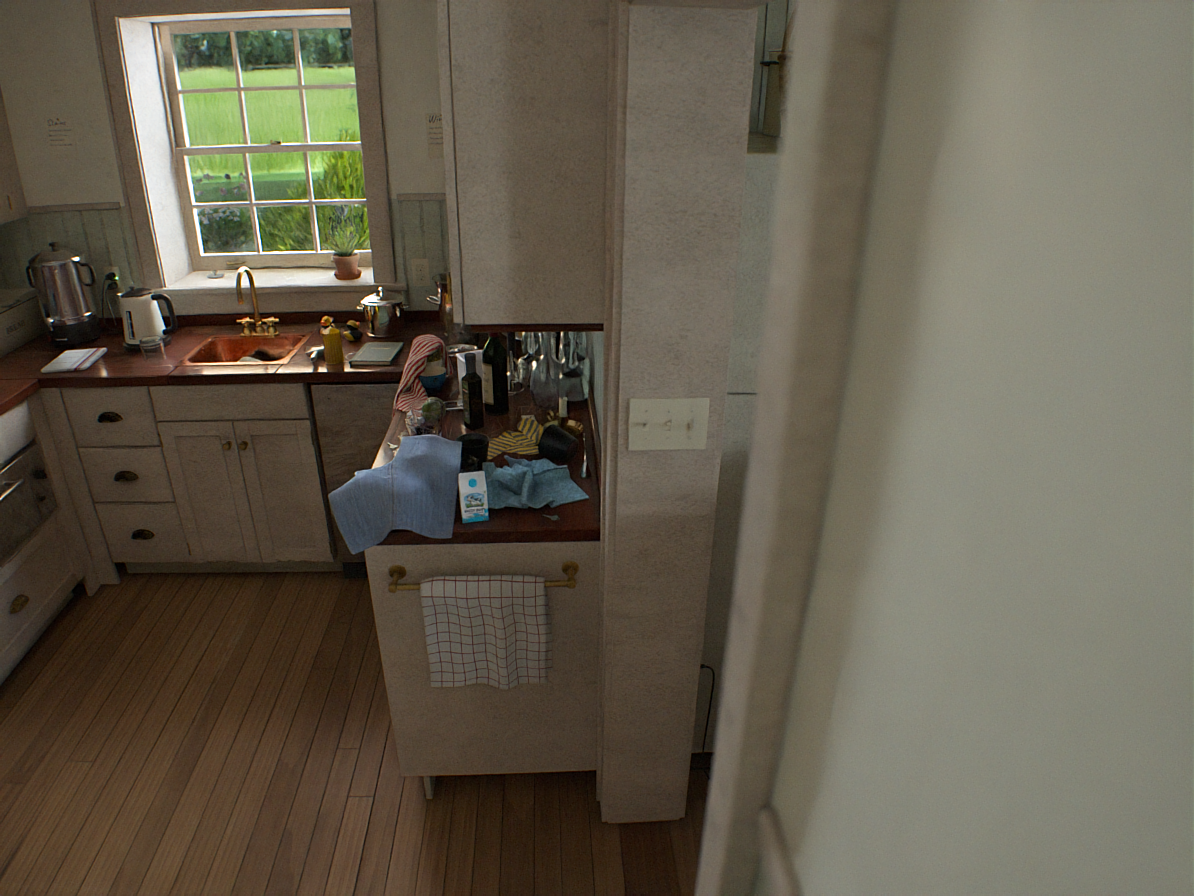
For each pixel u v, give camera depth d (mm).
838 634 372
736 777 476
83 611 2824
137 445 2735
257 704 2439
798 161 368
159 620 2800
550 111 1374
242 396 2683
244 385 2666
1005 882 225
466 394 2183
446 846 1996
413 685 1941
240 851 1946
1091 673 190
